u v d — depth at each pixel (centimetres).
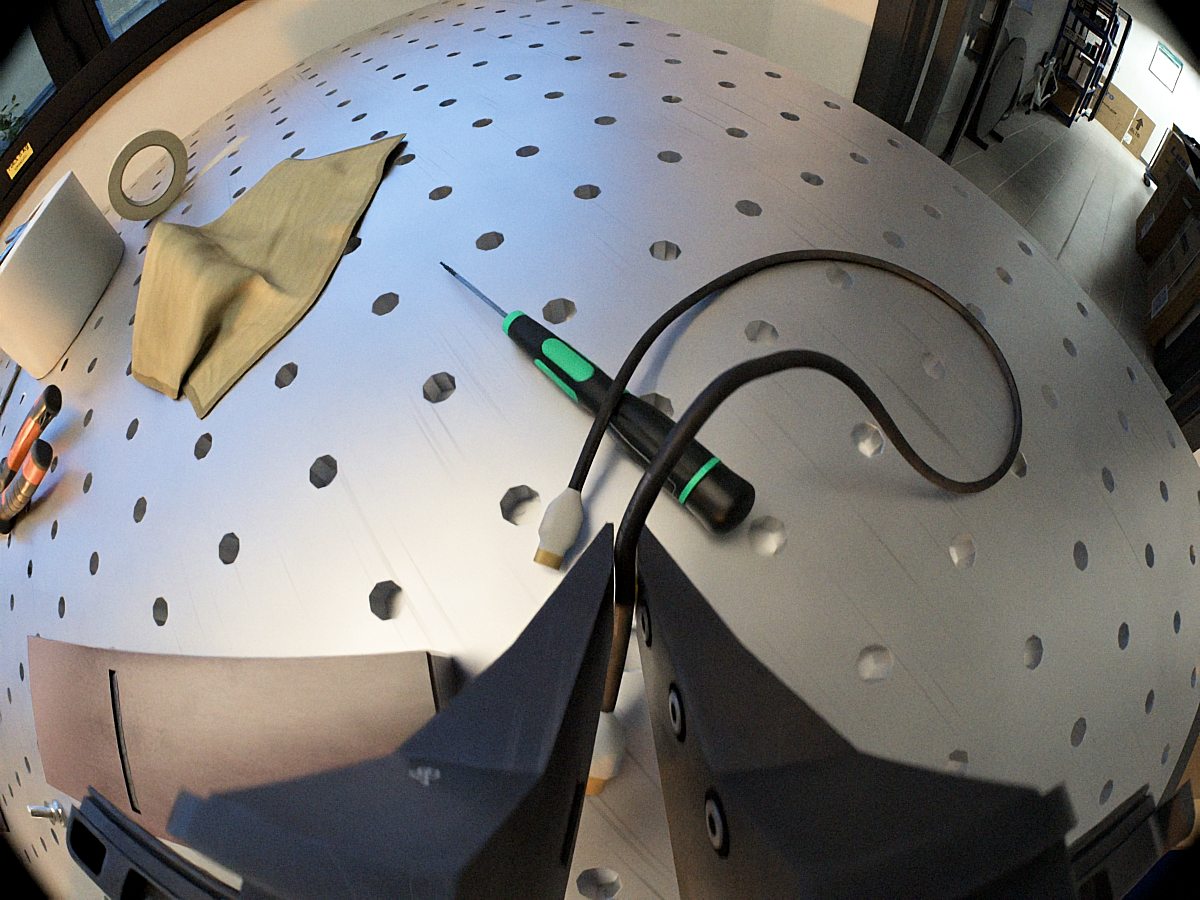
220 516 14.6
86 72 17.3
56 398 16.2
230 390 17.0
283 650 12.7
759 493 14.3
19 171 17.0
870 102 75.0
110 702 7.6
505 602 13.3
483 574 13.7
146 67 24.7
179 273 15.9
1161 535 11.8
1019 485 13.8
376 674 9.8
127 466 15.8
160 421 16.7
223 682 9.0
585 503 14.4
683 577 7.5
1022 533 13.0
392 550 14.0
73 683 7.3
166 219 25.2
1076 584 11.9
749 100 24.5
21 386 20.4
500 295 17.9
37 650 7.1
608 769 9.9
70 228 17.0
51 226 14.8
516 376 16.3
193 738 8.0
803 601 12.9
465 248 19.2
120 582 13.4
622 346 16.7
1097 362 16.0
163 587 13.4
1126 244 142.3
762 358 8.7
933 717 11.0
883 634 12.3
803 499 14.2
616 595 9.2
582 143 22.3
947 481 13.0
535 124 23.5
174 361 16.7
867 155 22.0
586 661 6.1
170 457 15.8
